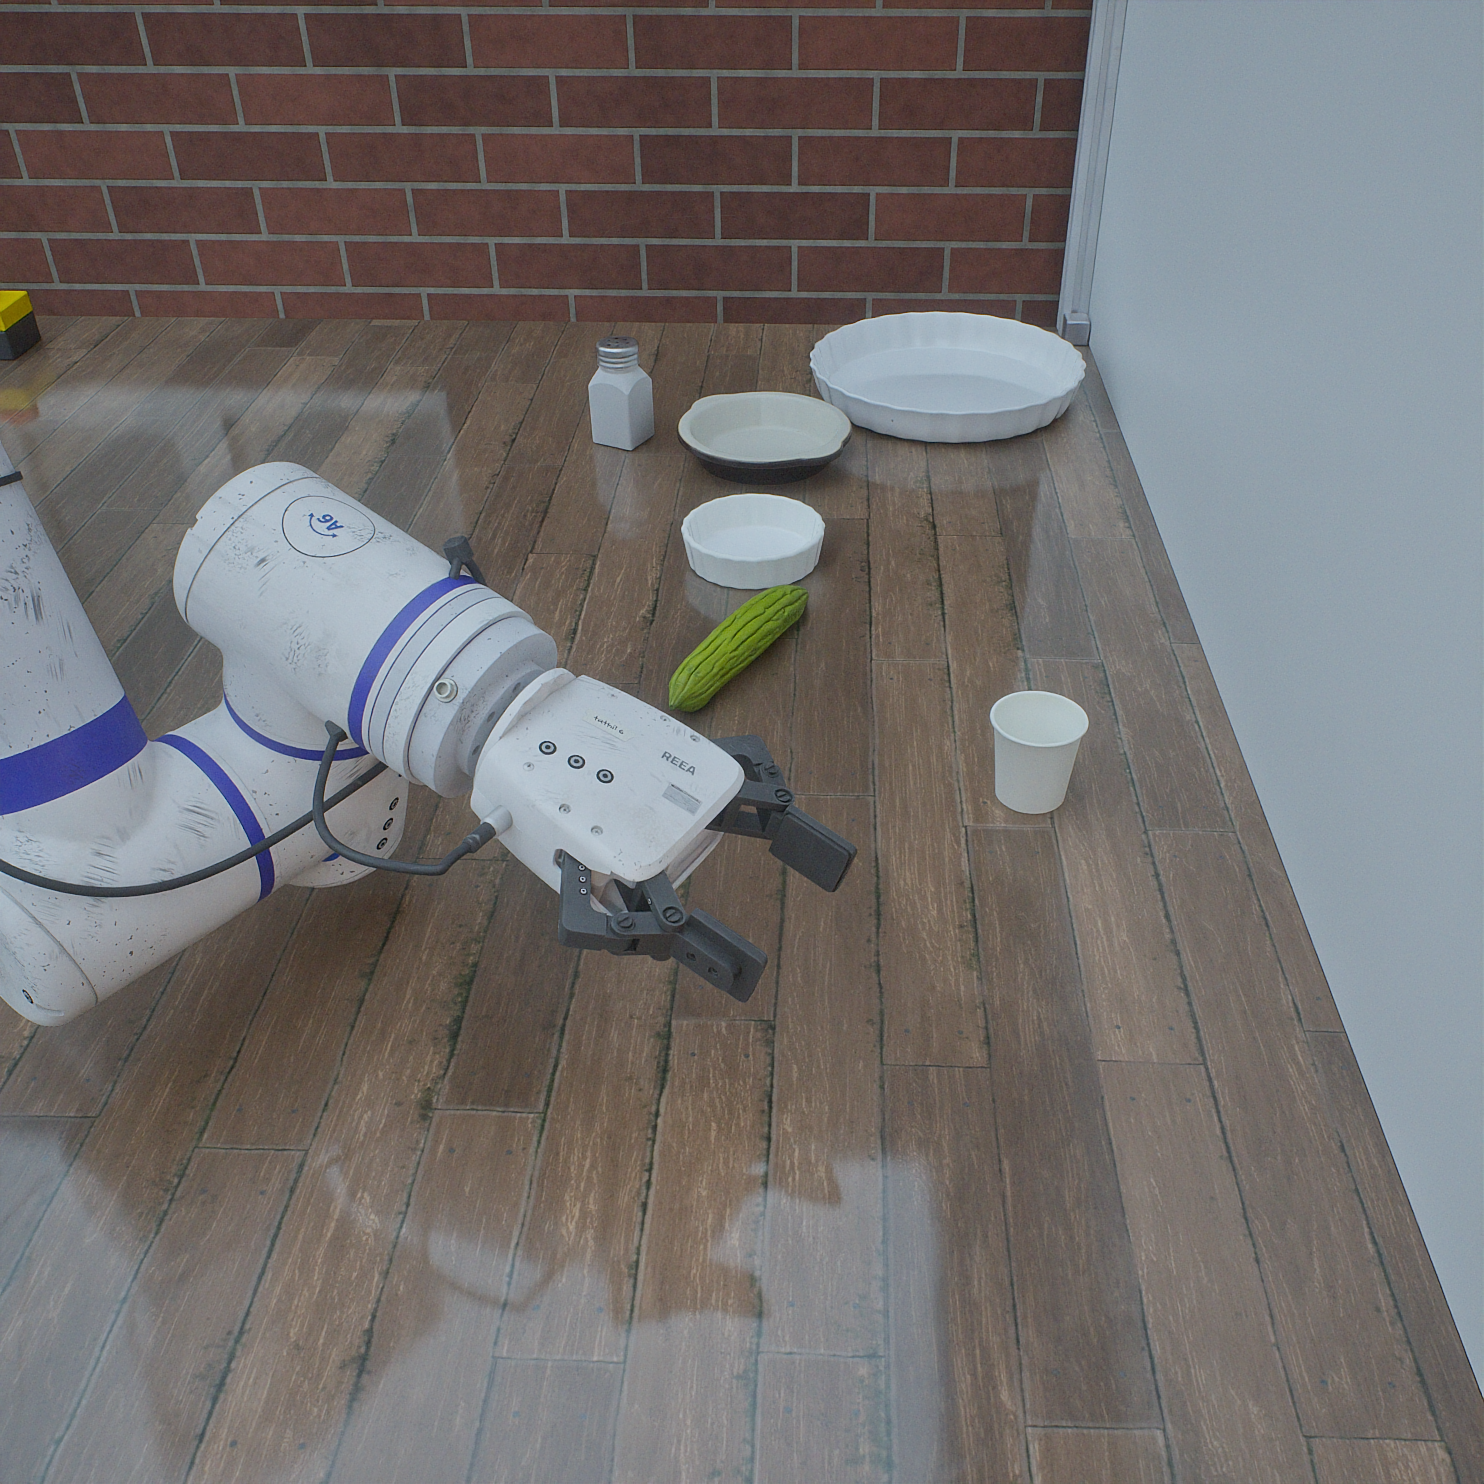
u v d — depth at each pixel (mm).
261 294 2191
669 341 1626
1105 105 1492
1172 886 878
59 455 1382
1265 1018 790
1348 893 782
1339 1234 679
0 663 646
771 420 1416
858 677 1066
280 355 1593
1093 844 910
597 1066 763
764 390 1510
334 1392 616
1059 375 1512
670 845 656
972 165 2042
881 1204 693
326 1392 616
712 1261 667
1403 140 727
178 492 1317
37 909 661
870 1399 613
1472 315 644
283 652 683
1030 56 1956
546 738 672
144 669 1076
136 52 1996
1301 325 880
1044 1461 591
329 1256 670
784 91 1994
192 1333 638
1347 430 798
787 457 1295
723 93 1999
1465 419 649
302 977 816
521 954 831
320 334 1645
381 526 705
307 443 1404
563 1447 596
